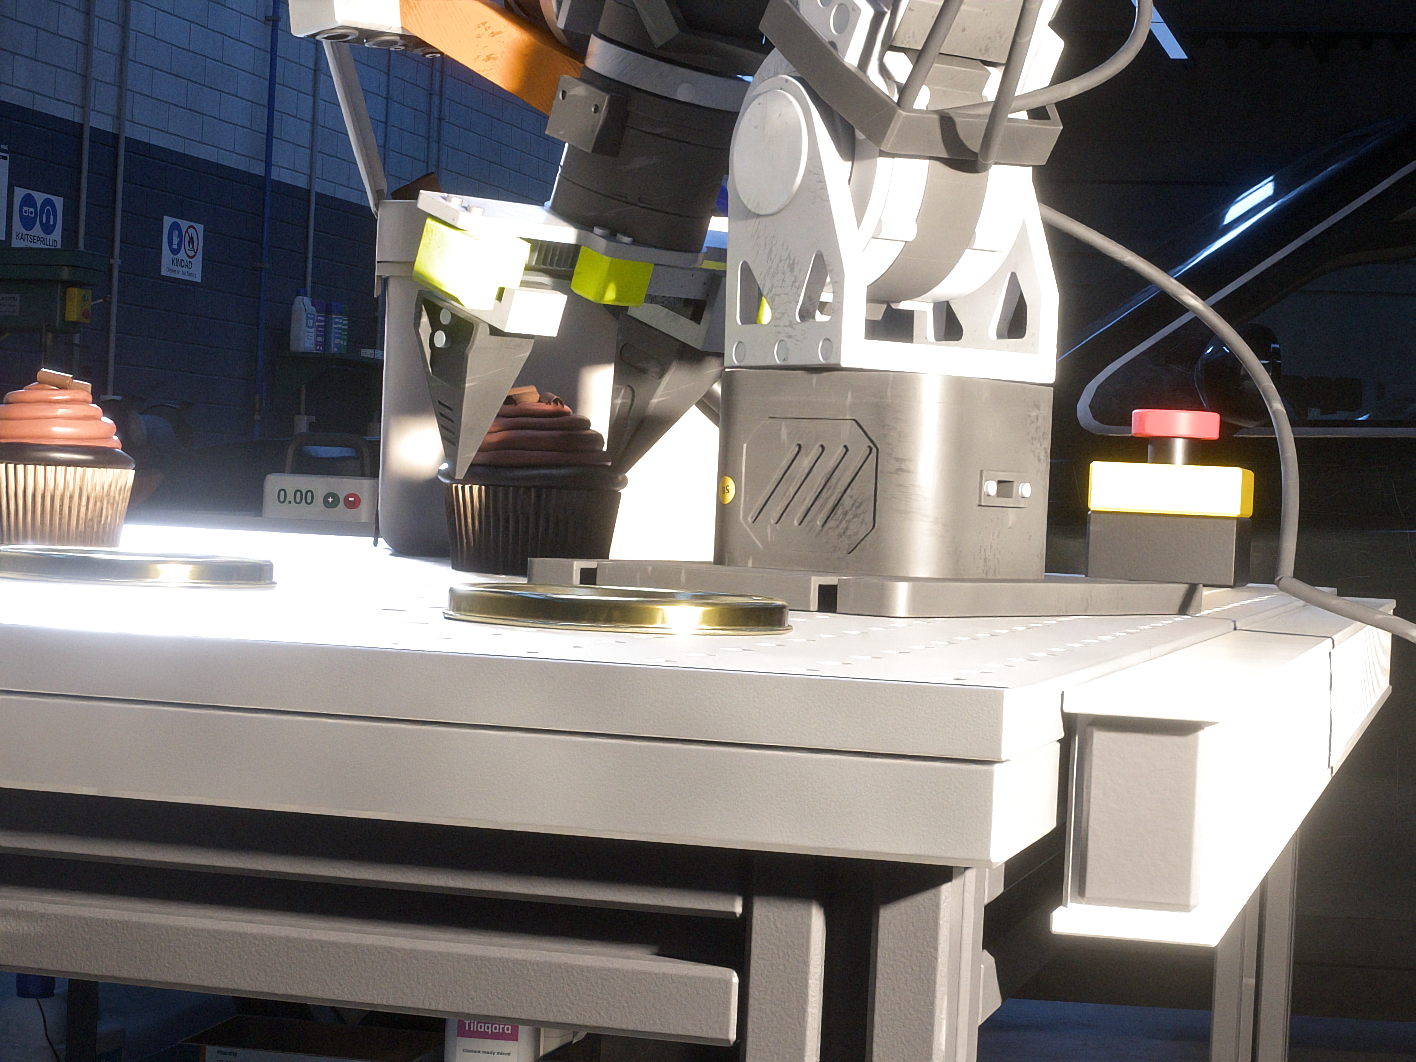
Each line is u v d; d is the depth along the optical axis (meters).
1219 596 1.101
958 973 0.482
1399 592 3.744
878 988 0.474
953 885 0.473
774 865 0.479
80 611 0.563
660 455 1.152
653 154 0.920
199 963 0.508
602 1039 3.262
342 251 10.982
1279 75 23.785
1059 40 0.828
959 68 0.810
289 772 0.492
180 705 0.499
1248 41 23.856
